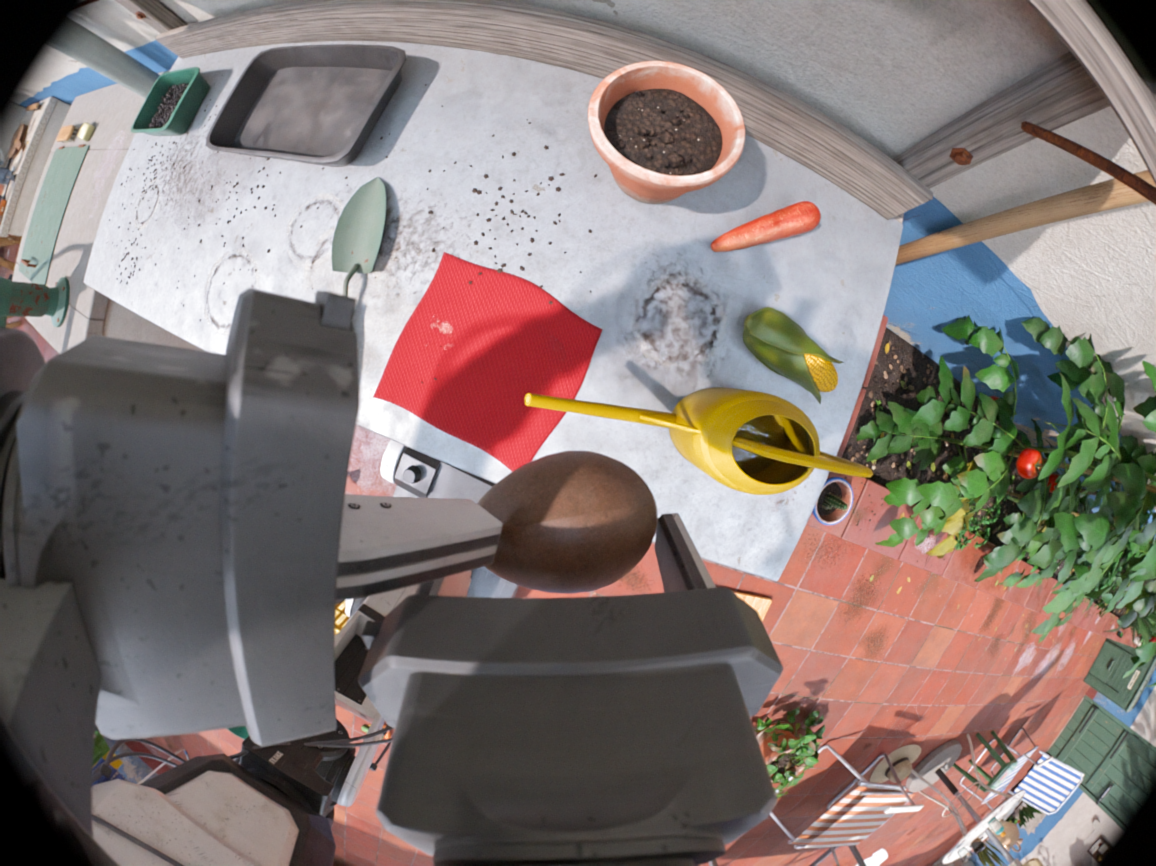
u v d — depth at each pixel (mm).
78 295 514
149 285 438
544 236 456
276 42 380
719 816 54
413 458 1099
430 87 421
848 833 1256
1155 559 154
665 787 61
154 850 88
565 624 99
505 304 465
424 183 442
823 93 344
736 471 354
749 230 428
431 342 469
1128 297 232
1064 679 1697
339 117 417
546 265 461
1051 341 408
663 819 53
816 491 502
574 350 473
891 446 817
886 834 1798
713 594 107
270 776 296
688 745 70
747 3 261
